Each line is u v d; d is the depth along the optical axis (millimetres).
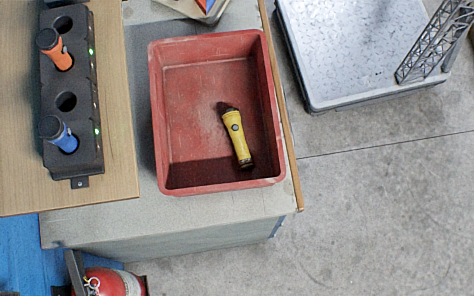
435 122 2214
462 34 1676
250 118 1235
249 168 1202
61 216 1171
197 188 1076
